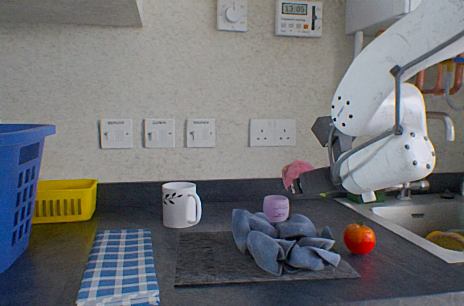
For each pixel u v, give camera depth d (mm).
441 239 996
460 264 711
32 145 832
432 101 1252
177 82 1095
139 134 1095
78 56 1038
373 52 477
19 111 1029
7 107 1022
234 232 753
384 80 465
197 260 711
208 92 1115
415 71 452
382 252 766
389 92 467
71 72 1040
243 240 745
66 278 643
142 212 1035
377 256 746
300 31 1113
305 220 751
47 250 764
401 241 829
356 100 499
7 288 607
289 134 1166
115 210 1052
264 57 1132
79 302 543
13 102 1024
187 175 1135
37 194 913
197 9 1079
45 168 1060
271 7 1116
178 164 1126
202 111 1119
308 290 608
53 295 586
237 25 1082
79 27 1029
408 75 454
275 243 636
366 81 481
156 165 1115
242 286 620
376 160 542
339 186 638
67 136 1060
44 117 1043
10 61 1009
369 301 576
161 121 1093
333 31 1160
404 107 529
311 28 1117
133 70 1069
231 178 1161
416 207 1125
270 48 1132
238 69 1122
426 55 416
